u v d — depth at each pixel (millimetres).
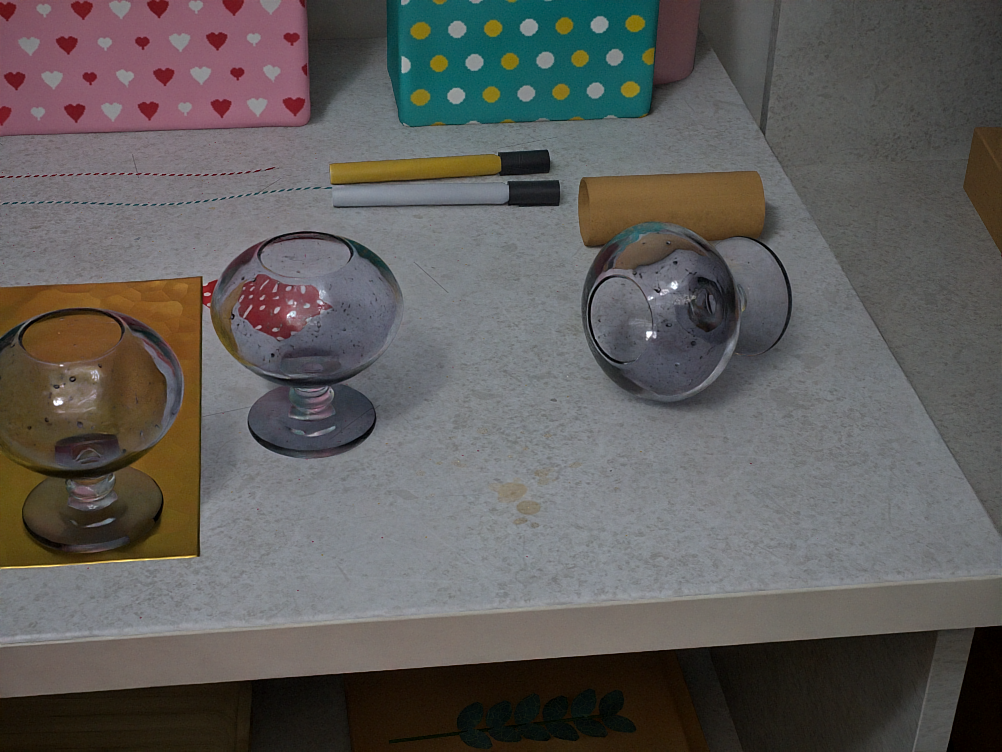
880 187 1292
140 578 748
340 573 754
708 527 788
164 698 1135
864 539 783
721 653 1242
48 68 1077
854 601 763
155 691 1132
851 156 1321
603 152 1102
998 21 1275
